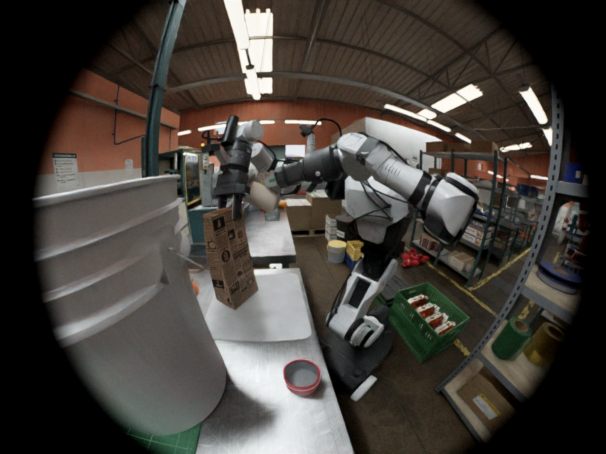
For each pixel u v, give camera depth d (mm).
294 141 7210
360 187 636
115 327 65
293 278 618
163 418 82
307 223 3539
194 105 5051
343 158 388
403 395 670
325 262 2567
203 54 2871
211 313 405
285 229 1136
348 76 4803
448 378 572
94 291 54
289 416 174
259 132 462
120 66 1811
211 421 136
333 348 1009
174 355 119
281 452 110
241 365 271
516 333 327
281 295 523
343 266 2455
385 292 1601
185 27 1745
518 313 930
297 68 4433
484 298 1361
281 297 513
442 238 277
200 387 143
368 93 5820
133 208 91
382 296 1559
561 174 279
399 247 818
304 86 5564
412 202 305
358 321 726
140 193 97
